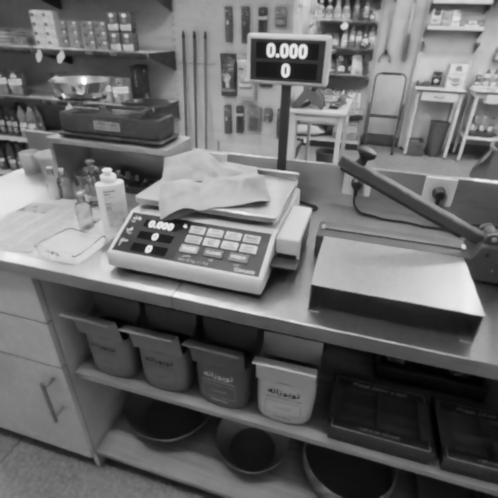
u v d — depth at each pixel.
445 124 4.604
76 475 1.297
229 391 0.971
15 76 3.036
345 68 4.701
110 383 1.075
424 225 1.083
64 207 1.120
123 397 1.398
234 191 0.871
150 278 0.818
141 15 2.900
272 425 0.969
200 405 1.015
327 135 5.185
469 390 1.041
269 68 0.907
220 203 0.847
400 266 0.766
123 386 1.063
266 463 1.250
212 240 0.809
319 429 0.963
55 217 1.060
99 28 2.662
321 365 1.149
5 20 3.234
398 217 1.126
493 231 0.795
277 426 0.967
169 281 0.810
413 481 1.217
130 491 1.257
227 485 1.190
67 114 1.146
